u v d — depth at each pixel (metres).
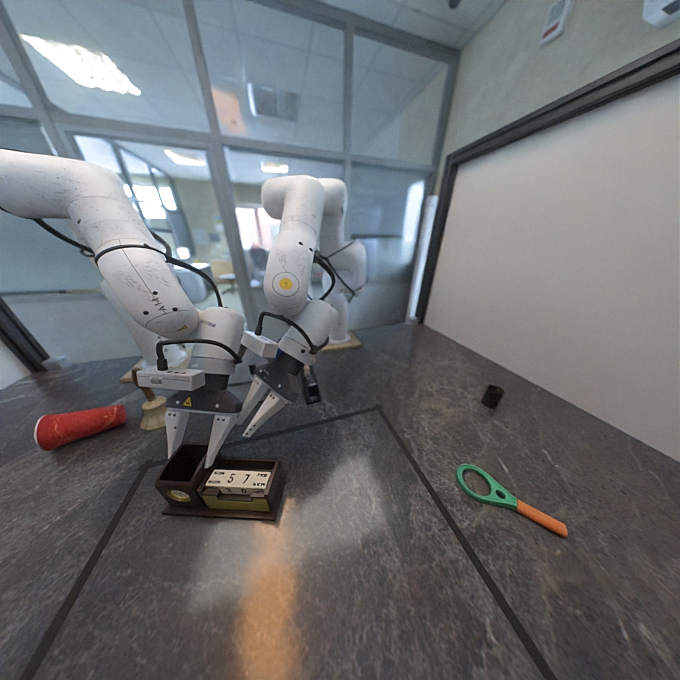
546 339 0.590
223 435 0.331
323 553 0.283
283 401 0.336
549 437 0.457
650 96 0.385
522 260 0.621
